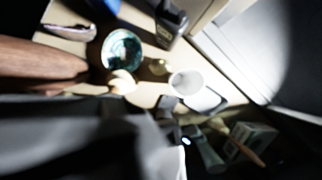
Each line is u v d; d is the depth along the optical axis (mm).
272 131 260
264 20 190
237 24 191
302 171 461
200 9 124
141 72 240
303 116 209
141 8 187
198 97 277
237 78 240
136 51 211
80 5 180
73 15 186
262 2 178
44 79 132
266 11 184
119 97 82
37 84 130
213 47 206
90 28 173
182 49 222
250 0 121
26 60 111
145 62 230
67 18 187
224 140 347
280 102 280
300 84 258
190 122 319
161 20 109
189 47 221
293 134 330
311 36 208
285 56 223
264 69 234
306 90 267
